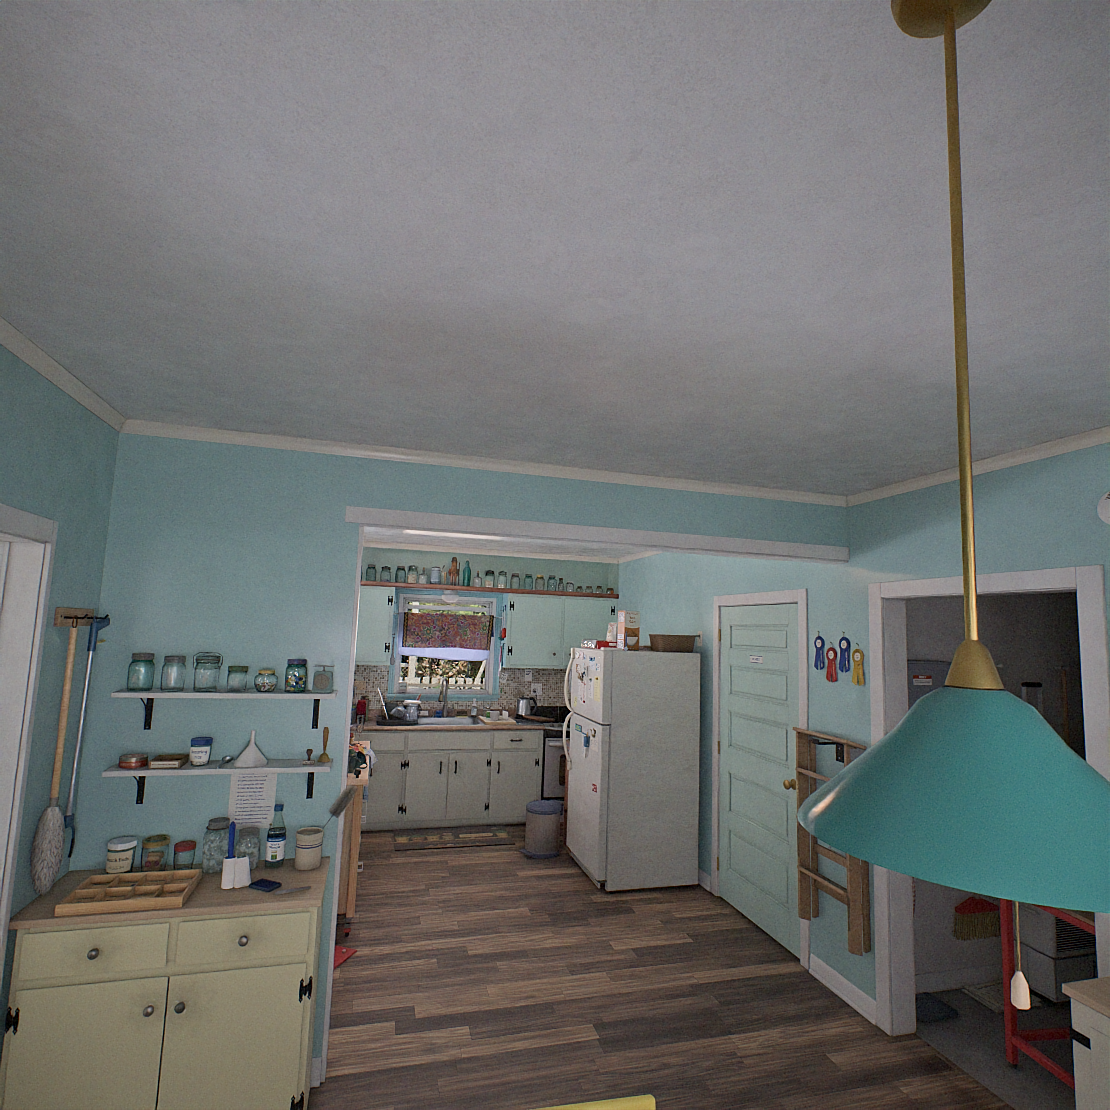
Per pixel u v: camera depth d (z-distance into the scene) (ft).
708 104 3.056
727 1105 8.090
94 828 7.849
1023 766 1.854
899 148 3.285
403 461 9.289
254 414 7.933
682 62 2.837
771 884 12.766
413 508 9.277
